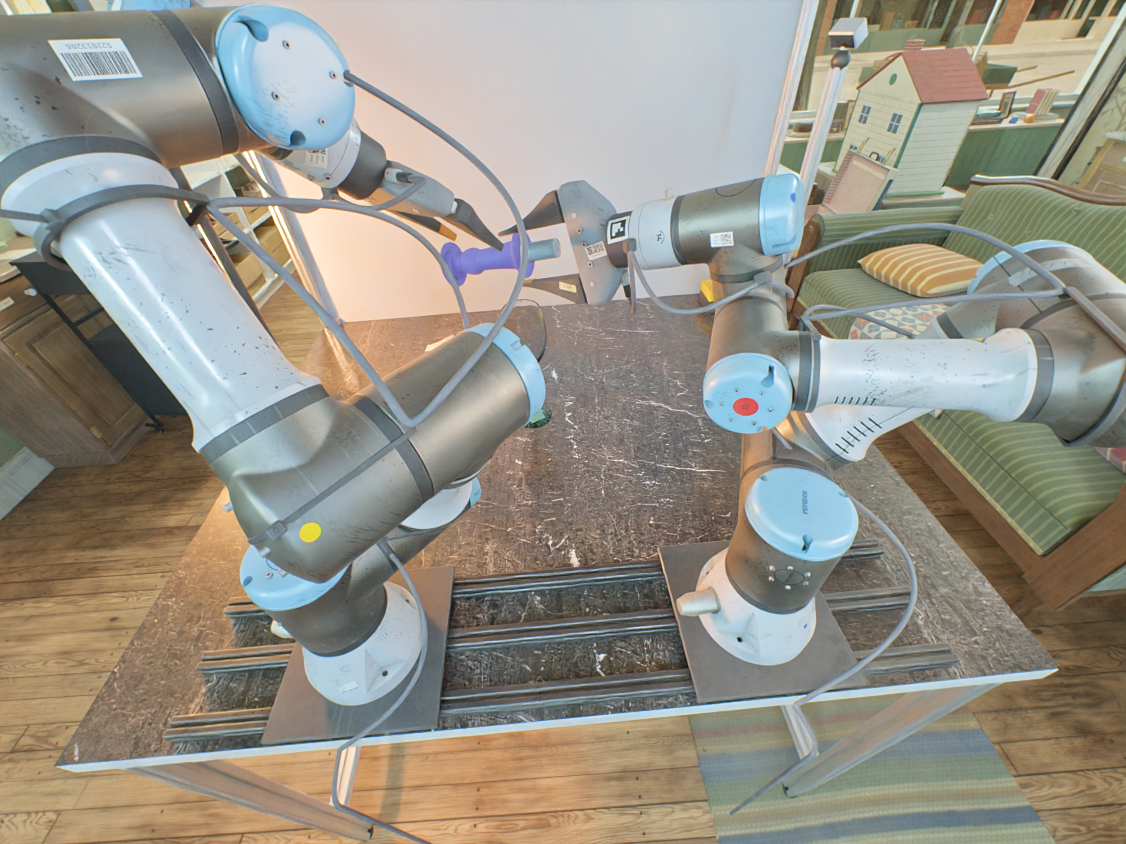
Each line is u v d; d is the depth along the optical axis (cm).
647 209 41.2
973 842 101.2
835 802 107.6
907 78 224.0
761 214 35.0
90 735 49.1
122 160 18.9
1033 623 135.7
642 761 116.0
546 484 72.2
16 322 170.6
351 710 47.4
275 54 21.6
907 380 30.3
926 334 39.0
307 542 19.9
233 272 75.2
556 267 110.0
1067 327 28.4
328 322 22.9
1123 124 299.4
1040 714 118.7
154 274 19.3
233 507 20.8
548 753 118.3
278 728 46.5
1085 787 107.3
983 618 53.3
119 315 19.4
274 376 21.3
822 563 38.1
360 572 40.8
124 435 210.3
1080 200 168.7
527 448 78.5
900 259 197.2
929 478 178.3
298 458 20.6
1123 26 246.5
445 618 54.2
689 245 39.3
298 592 36.3
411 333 109.9
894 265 197.4
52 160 17.5
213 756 48.4
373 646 45.5
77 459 206.0
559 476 73.4
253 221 319.3
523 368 27.7
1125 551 104.2
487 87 85.4
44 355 179.4
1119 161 270.2
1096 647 129.8
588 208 44.3
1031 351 27.5
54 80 18.0
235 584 61.9
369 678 46.5
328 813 90.9
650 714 49.1
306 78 23.0
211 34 21.3
